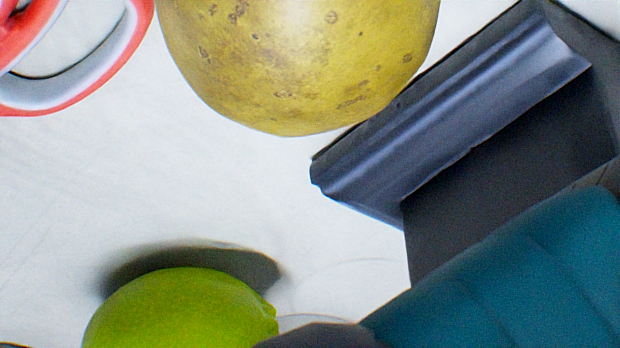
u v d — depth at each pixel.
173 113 0.391
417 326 0.071
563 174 0.350
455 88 0.374
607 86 0.358
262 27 0.267
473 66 0.371
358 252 0.460
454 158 0.387
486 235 0.363
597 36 0.374
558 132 0.359
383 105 0.299
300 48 0.269
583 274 0.075
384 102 0.296
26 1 0.349
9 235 0.431
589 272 0.075
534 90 0.367
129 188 0.417
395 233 0.452
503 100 0.369
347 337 0.070
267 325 0.434
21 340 0.484
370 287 0.479
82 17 0.355
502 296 0.072
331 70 0.274
